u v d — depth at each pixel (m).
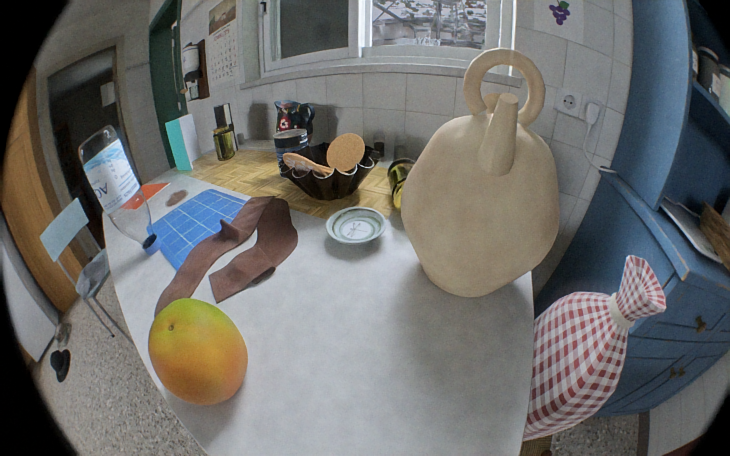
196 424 0.112
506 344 0.211
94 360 0.404
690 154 0.226
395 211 0.435
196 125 1.178
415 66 0.552
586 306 0.221
